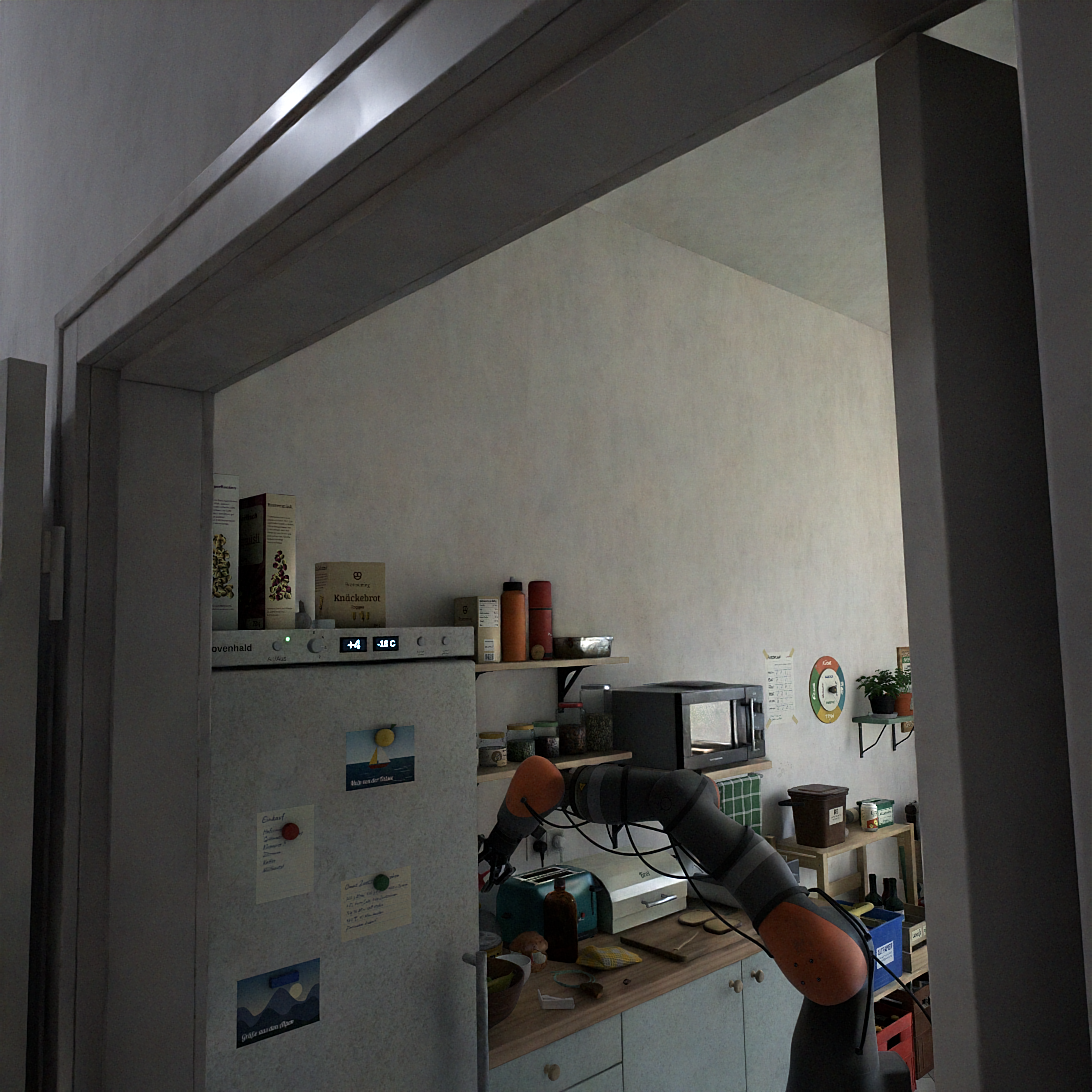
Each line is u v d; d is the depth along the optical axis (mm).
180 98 847
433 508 2690
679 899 2847
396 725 1716
